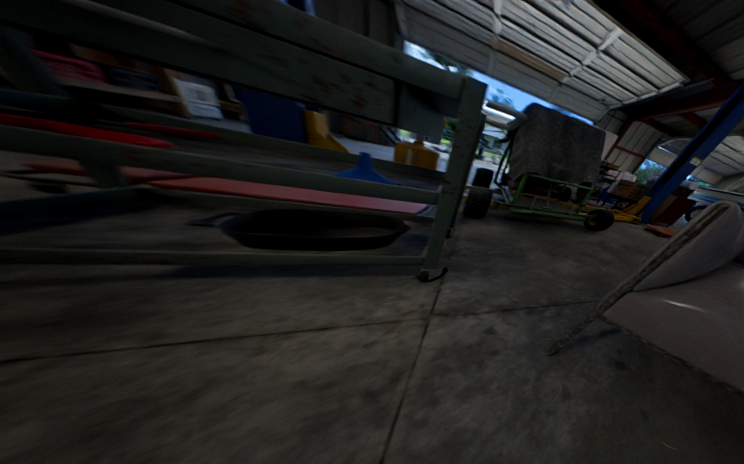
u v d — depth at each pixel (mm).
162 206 560
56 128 325
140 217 501
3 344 310
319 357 398
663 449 398
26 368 294
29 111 360
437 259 605
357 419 330
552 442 365
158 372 324
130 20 212
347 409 338
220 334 393
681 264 325
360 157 455
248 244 489
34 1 206
